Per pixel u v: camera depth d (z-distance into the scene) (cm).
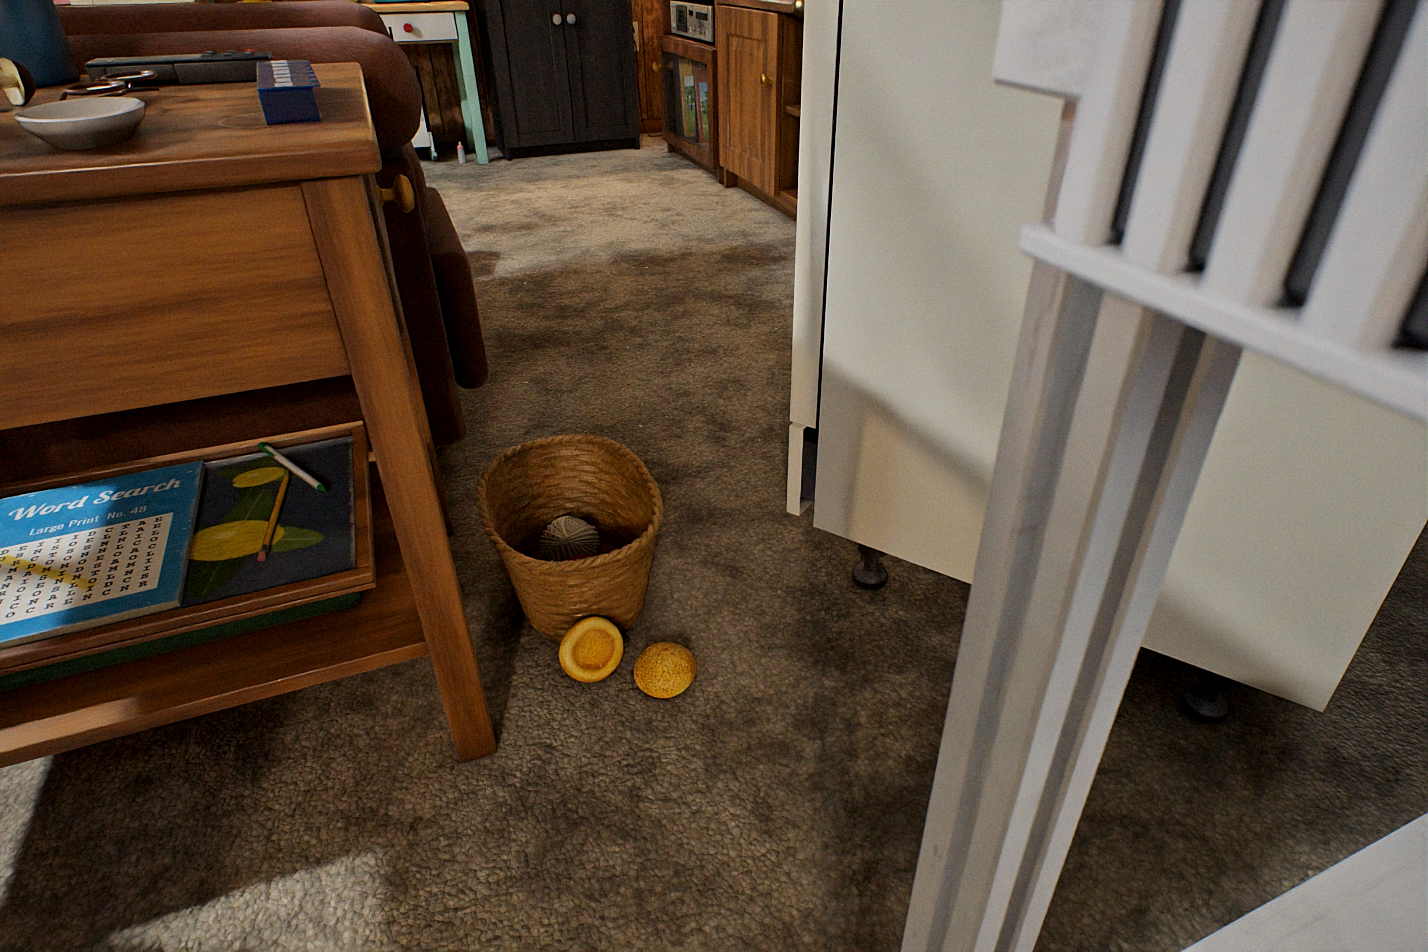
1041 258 11.7
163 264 55.3
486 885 75.6
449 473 135.3
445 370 121.9
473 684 82.2
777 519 124.0
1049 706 20.9
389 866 77.2
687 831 80.1
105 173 49.9
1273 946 48.5
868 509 99.0
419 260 112.9
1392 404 7.9
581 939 71.4
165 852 78.5
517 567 94.0
